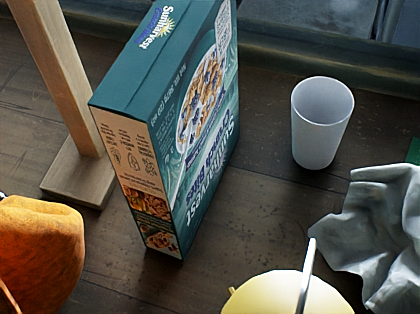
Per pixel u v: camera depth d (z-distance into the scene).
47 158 0.749
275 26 0.806
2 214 0.425
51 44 0.539
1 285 0.384
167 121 0.444
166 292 0.613
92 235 0.668
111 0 0.880
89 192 0.687
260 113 0.764
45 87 0.835
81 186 0.694
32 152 0.757
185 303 0.604
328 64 0.758
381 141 0.716
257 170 0.706
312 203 0.668
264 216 0.663
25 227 0.448
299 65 0.781
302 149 0.665
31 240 0.457
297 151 0.682
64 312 0.609
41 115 0.799
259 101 0.778
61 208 0.559
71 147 0.735
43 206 0.552
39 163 0.744
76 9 0.874
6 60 0.881
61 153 0.730
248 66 0.823
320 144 0.638
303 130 0.627
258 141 0.734
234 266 0.626
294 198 0.675
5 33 0.924
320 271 0.613
